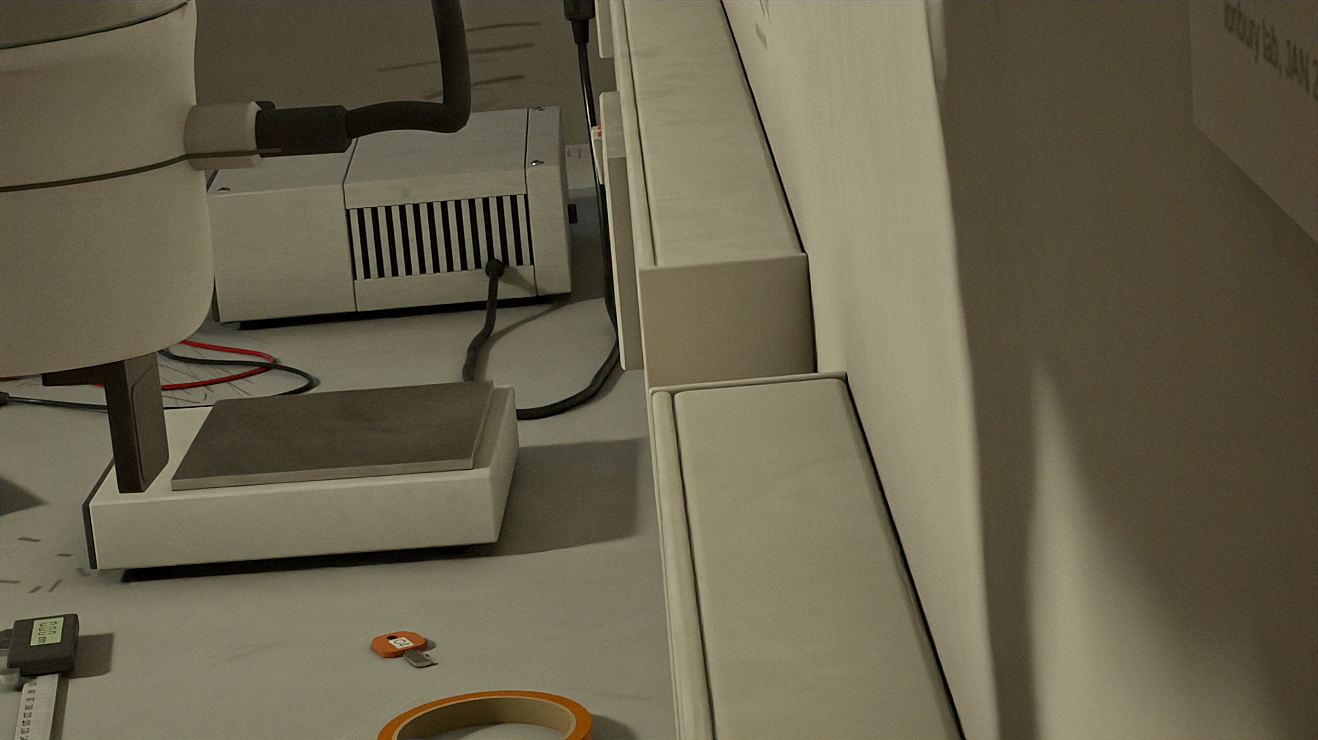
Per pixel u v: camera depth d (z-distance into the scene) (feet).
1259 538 0.894
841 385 2.554
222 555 5.278
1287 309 0.829
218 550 5.276
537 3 10.824
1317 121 0.726
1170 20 0.964
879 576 2.094
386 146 7.207
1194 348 0.972
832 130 2.507
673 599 2.094
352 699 4.691
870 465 2.348
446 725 4.533
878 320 2.206
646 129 3.666
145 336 1.724
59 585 5.324
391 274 6.887
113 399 1.751
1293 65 0.746
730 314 3.002
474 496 5.242
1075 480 1.266
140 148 1.697
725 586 2.100
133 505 5.258
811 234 2.907
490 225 6.882
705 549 2.177
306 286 6.888
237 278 6.878
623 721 4.518
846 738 1.827
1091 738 1.285
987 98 1.452
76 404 6.384
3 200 1.675
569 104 10.919
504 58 10.870
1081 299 1.206
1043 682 1.430
